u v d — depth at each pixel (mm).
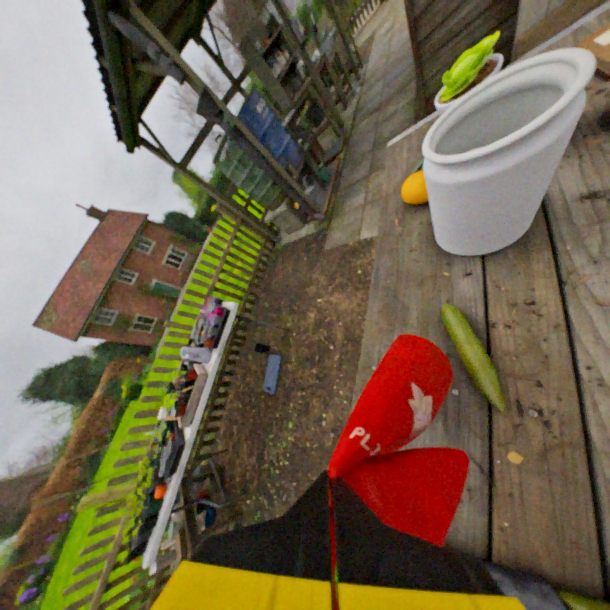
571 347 198
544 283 225
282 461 1300
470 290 285
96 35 878
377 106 2211
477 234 248
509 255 262
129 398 9023
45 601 6340
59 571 6737
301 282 1994
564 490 164
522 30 801
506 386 219
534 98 172
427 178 226
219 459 1915
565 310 210
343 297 1470
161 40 901
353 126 2506
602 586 135
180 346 1899
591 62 119
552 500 167
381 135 1906
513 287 247
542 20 766
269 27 2263
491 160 165
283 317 1999
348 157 2265
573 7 714
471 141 235
